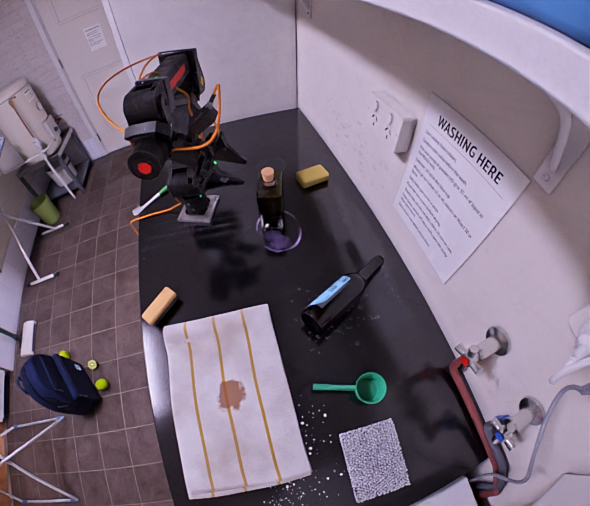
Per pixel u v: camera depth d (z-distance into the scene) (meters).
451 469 0.383
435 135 0.385
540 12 0.066
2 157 1.463
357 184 0.730
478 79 0.267
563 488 0.200
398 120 0.416
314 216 0.680
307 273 0.598
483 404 0.428
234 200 0.713
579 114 0.051
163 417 0.443
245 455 0.409
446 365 0.487
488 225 0.341
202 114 0.399
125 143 2.371
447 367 0.484
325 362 0.500
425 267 0.536
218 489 0.374
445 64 0.305
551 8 0.060
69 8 1.158
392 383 0.475
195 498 0.366
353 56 0.512
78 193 2.082
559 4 0.056
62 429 1.109
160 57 0.483
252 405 0.455
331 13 0.509
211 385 0.472
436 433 0.421
